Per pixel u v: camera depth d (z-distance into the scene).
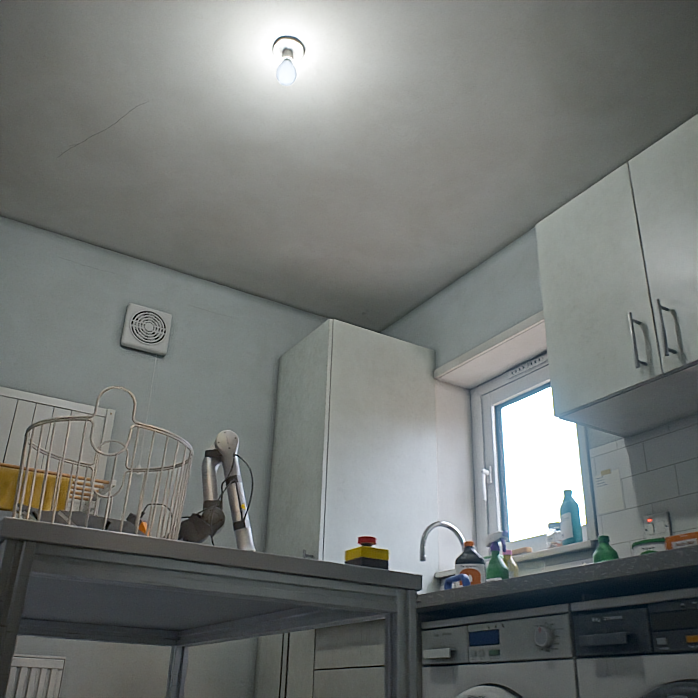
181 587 1.235
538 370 3.201
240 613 1.918
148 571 1.226
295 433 3.284
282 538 3.137
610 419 2.308
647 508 2.313
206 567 1.269
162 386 3.289
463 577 2.301
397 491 3.138
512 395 3.306
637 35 2.248
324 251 3.350
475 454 3.416
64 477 2.632
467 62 2.359
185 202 3.055
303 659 2.743
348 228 3.186
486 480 3.295
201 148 2.757
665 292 2.058
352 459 3.075
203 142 2.728
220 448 2.125
